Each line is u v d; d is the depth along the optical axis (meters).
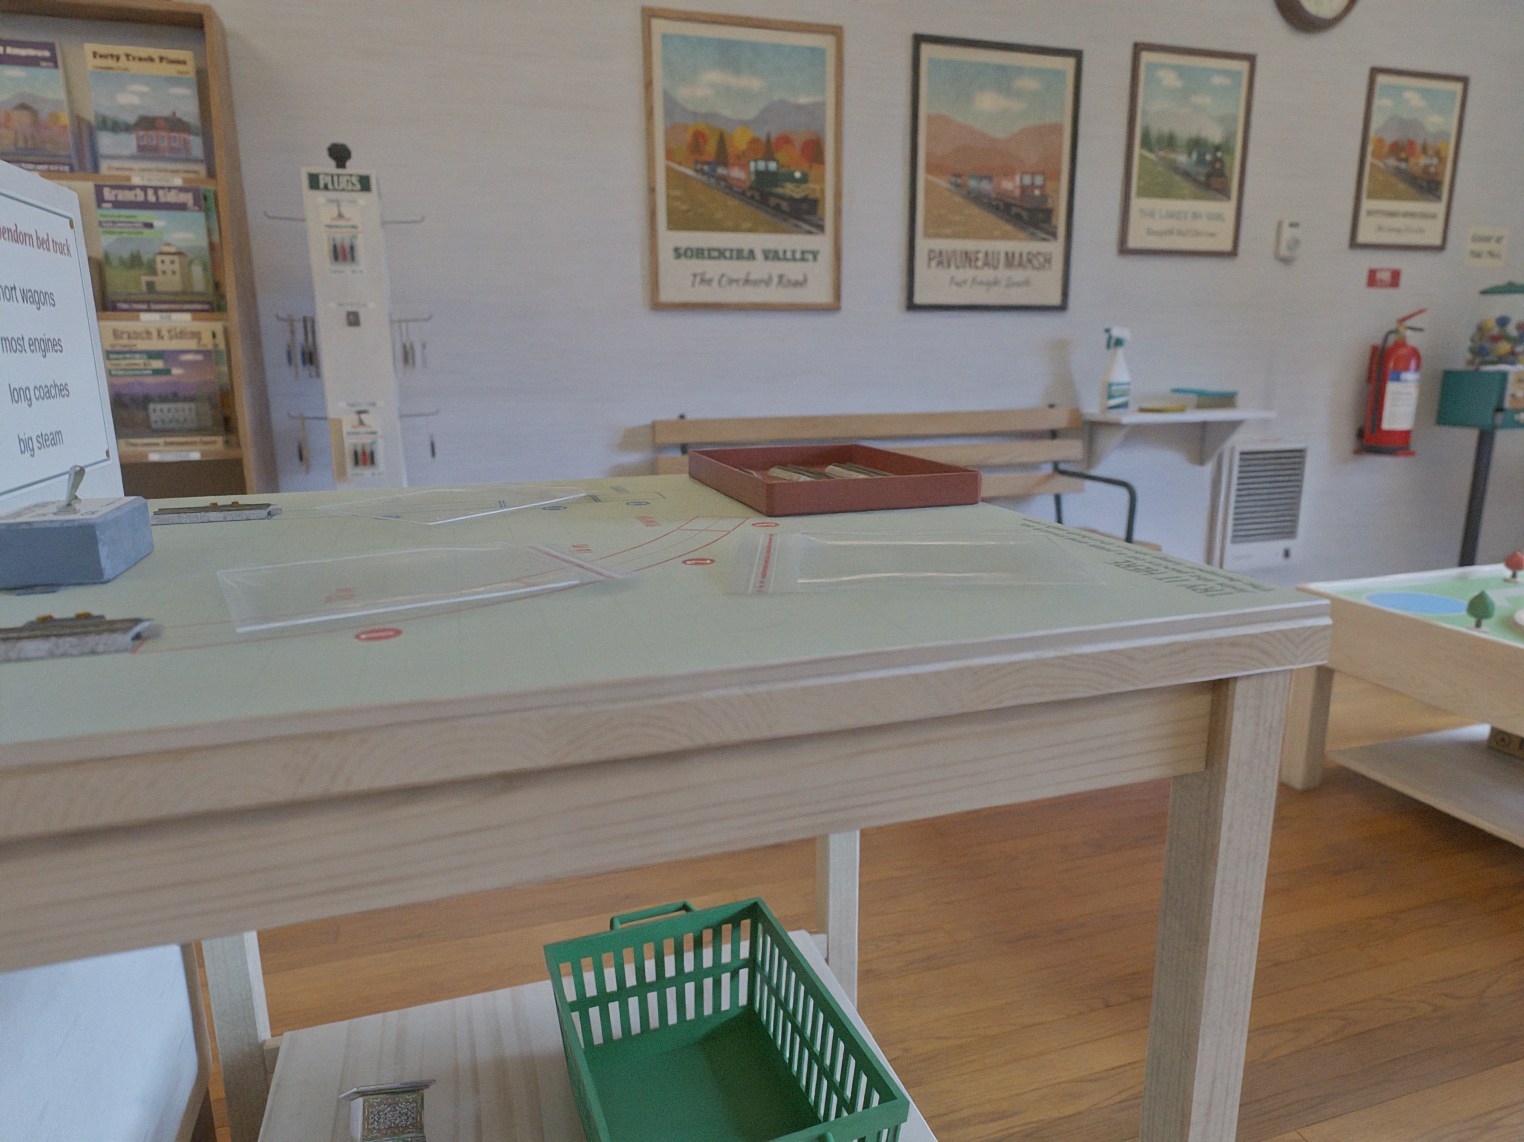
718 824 0.562
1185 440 3.366
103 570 0.702
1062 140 2.983
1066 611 0.613
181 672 0.509
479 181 2.511
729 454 1.281
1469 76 3.395
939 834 2.074
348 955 1.674
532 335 2.631
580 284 2.641
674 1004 1.272
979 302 3.011
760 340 2.828
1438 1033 1.465
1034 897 1.834
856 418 2.905
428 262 2.514
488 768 0.482
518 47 2.475
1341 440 3.582
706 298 2.748
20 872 0.454
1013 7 2.854
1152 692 0.641
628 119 2.591
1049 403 3.169
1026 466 3.192
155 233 2.164
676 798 0.550
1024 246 3.018
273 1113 1.095
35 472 0.871
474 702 0.475
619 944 1.141
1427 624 1.907
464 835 0.516
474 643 0.556
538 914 1.791
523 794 0.522
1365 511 3.691
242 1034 1.211
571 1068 1.104
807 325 2.862
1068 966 1.630
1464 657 1.841
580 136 2.563
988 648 0.561
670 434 2.735
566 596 0.660
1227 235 3.238
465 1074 1.151
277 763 0.450
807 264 2.818
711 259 2.730
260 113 2.333
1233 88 3.129
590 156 2.581
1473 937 1.701
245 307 2.248
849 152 2.793
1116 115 3.028
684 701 0.507
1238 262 3.281
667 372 2.764
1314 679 2.198
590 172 2.590
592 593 0.668
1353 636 2.068
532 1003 1.276
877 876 1.911
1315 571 3.677
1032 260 3.037
